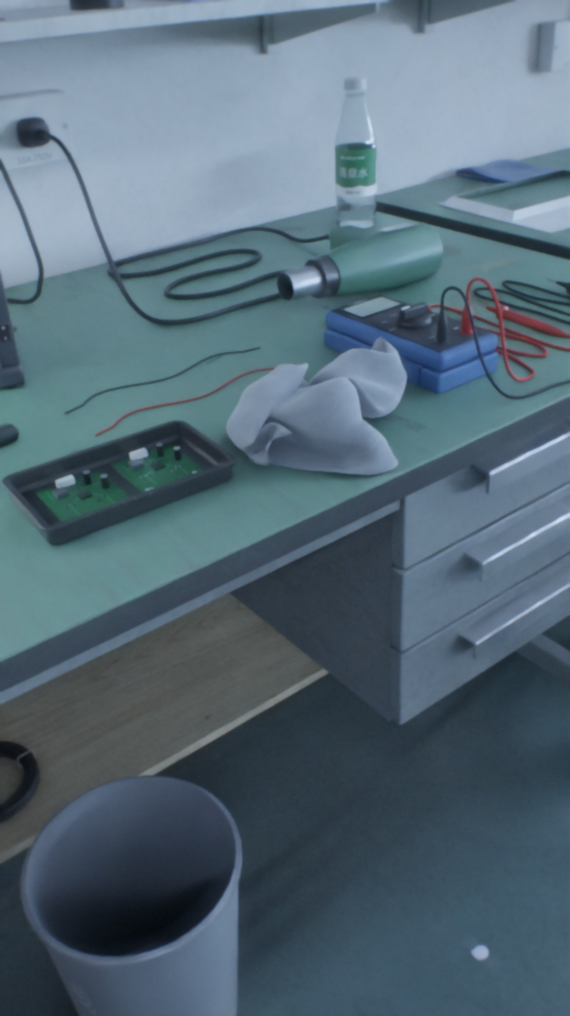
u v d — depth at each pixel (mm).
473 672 1051
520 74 1733
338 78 1484
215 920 966
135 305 1129
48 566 688
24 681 665
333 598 1021
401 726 1588
